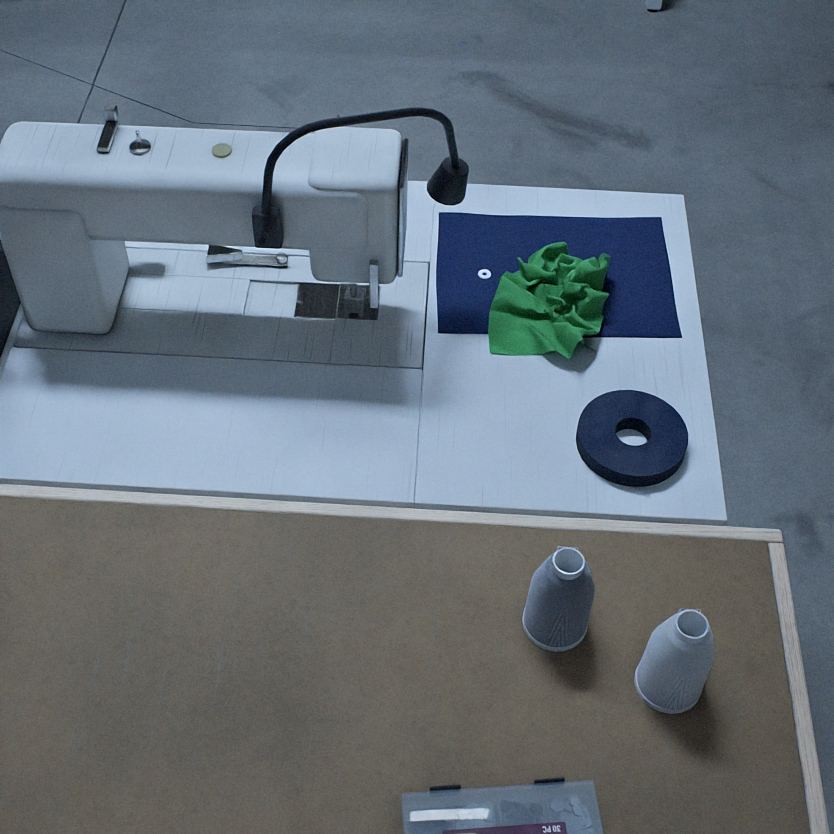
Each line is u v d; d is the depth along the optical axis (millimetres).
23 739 1127
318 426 1372
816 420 2402
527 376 1424
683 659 1085
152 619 1211
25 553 1259
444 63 3167
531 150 2938
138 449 1348
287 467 1335
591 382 1419
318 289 1513
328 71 3139
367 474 1330
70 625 1205
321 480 1324
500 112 3034
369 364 1434
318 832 1074
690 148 2951
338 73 3134
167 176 1279
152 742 1127
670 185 2860
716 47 3232
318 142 1308
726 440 2367
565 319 1476
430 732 1137
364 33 3253
